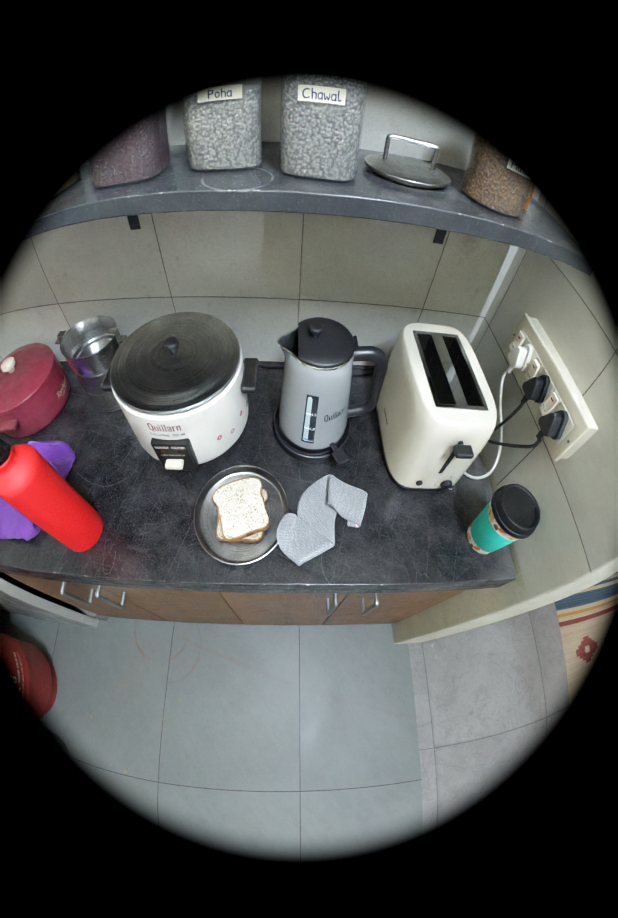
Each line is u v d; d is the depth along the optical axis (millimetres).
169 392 499
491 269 602
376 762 1042
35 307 643
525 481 568
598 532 395
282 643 1236
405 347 573
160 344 553
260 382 766
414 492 640
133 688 1112
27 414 609
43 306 645
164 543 559
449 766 1030
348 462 666
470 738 1079
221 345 559
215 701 1118
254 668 1185
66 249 549
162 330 574
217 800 953
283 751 1051
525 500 491
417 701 1149
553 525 492
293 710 1120
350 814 951
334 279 637
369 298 671
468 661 1224
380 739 1081
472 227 341
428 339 602
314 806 963
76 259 570
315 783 1003
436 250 580
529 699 1141
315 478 643
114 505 588
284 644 1234
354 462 667
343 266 615
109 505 587
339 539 582
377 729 1098
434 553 578
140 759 993
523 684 1174
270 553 562
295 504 612
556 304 473
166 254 584
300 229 557
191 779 981
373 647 1244
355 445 689
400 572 558
